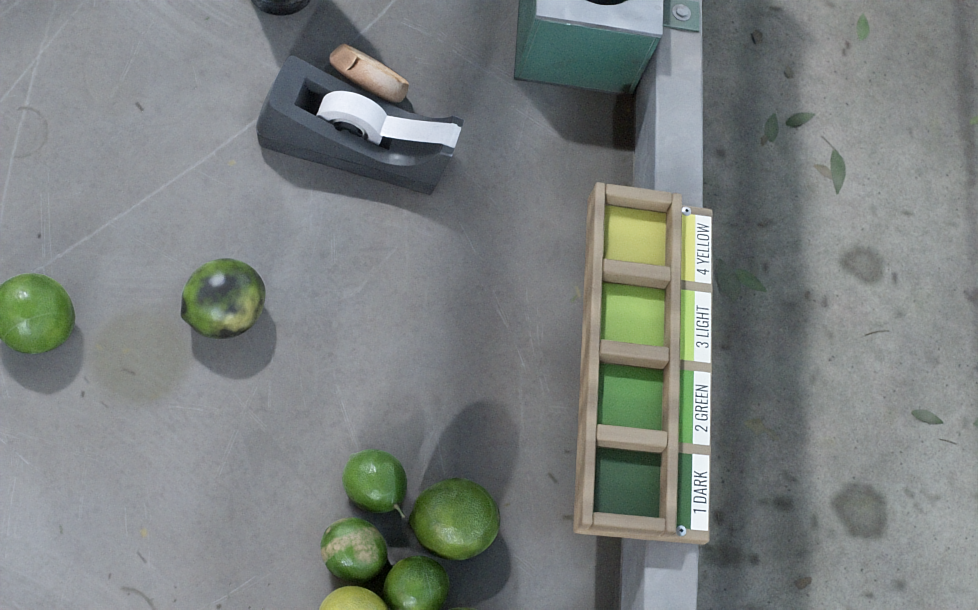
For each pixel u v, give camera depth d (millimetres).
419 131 1125
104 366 1071
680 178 1135
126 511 1035
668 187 1131
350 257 1139
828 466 1922
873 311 2020
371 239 1147
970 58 2220
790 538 1875
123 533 1029
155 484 1046
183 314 1061
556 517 1092
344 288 1128
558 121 1216
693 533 1019
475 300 1144
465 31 1232
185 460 1057
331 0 1221
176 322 1094
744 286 1997
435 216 1164
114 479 1042
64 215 1109
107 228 1111
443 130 1120
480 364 1125
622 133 1222
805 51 2162
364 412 1095
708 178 2049
